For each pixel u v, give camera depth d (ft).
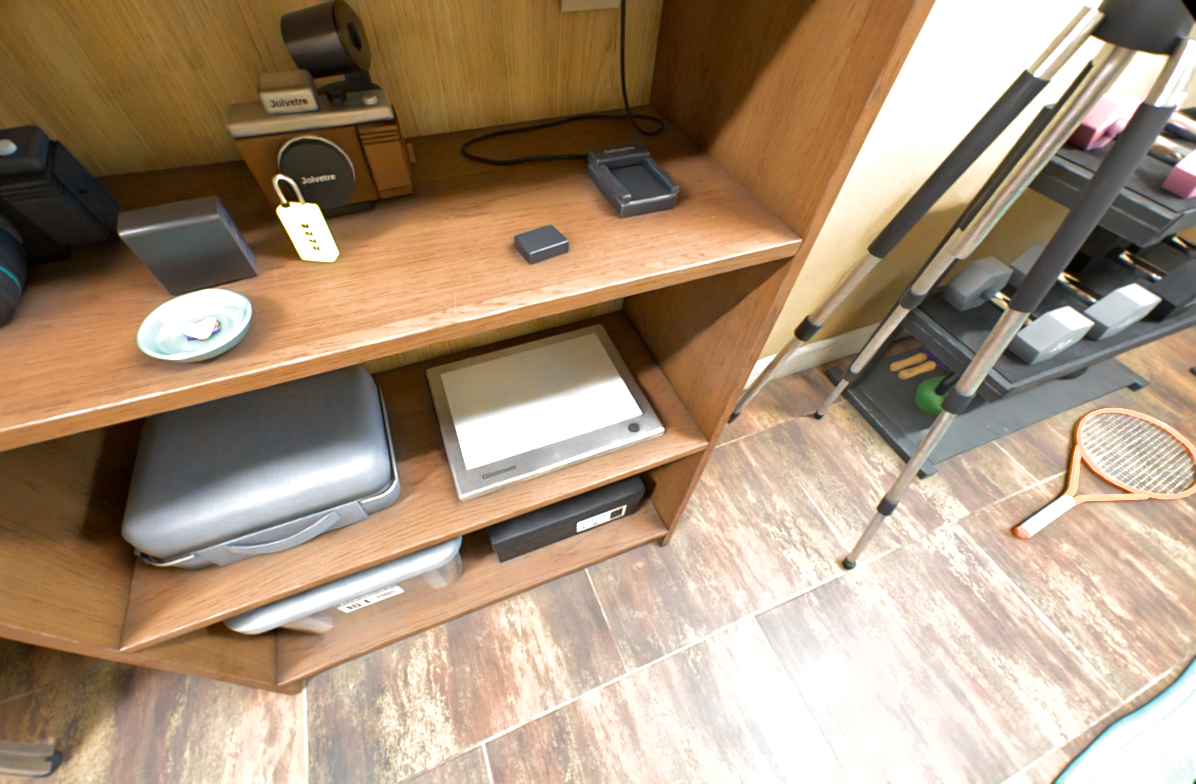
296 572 1.927
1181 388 4.749
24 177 1.069
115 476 1.965
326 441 1.895
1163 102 1.508
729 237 1.432
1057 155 2.693
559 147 1.753
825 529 3.713
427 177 1.592
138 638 1.767
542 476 2.235
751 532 3.679
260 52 1.444
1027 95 1.674
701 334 2.157
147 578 1.897
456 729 2.851
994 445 4.256
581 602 3.322
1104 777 2.803
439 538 2.043
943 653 3.203
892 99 2.621
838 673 3.105
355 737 2.812
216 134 1.551
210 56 1.411
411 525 2.066
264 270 1.268
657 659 3.118
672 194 1.477
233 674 2.338
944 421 2.469
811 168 1.340
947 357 3.502
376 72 1.585
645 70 1.913
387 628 2.879
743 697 3.003
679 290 2.231
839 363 4.811
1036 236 4.548
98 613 1.706
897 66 1.092
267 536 1.874
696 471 2.620
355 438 1.909
